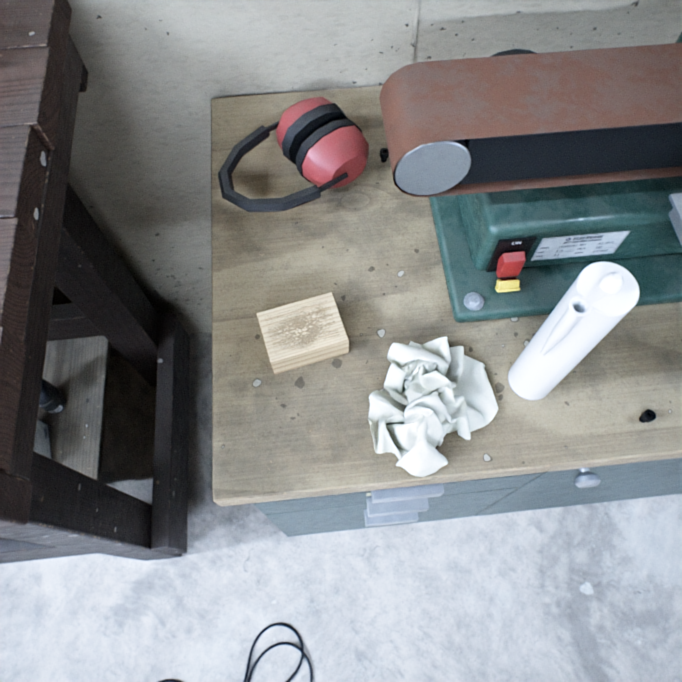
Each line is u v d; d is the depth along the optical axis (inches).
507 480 32.58
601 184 24.53
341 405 24.87
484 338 26.23
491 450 24.05
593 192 24.35
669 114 20.21
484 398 24.60
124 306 42.86
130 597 50.31
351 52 31.34
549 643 48.85
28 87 22.58
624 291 17.65
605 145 20.99
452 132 19.84
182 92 32.58
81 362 47.37
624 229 24.38
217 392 25.12
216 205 29.38
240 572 51.18
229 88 32.67
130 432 56.55
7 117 21.91
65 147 24.56
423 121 20.15
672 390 25.18
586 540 52.36
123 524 38.42
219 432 24.36
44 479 28.58
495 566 51.42
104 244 39.80
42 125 22.24
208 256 47.97
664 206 24.05
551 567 51.39
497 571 51.24
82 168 37.19
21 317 19.55
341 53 31.33
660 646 48.77
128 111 33.40
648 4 30.55
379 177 30.16
